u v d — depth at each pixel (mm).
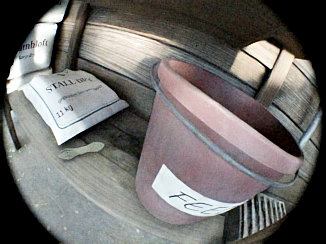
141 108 633
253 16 101
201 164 142
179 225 271
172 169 177
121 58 561
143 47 512
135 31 491
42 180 423
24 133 531
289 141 202
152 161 215
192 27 385
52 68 742
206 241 242
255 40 208
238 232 264
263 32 126
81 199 463
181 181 173
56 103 329
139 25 475
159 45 490
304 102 361
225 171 129
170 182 184
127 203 280
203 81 333
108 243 354
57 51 666
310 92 331
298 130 413
